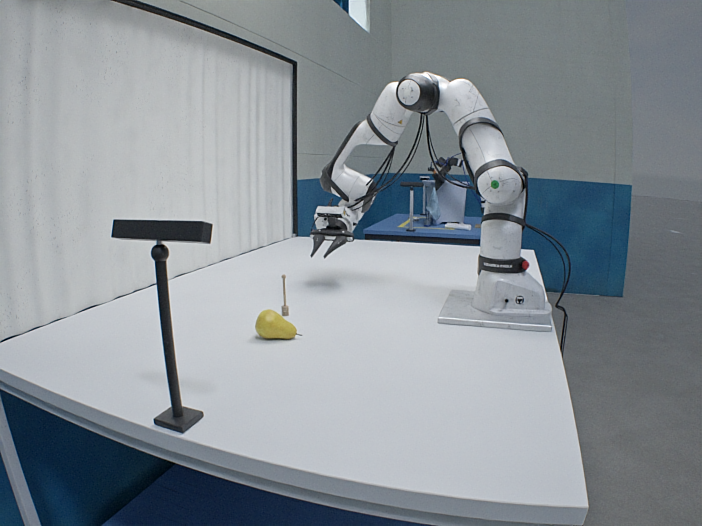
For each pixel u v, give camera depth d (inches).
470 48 183.40
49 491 44.70
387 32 184.95
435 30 186.07
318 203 124.72
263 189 90.06
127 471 58.77
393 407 30.69
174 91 62.51
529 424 27.67
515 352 39.42
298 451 25.55
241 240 84.27
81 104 46.85
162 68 59.05
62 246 46.16
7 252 39.20
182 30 61.84
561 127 178.68
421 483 22.56
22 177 40.39
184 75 63.96
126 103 53.66
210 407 30.18
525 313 46.94
